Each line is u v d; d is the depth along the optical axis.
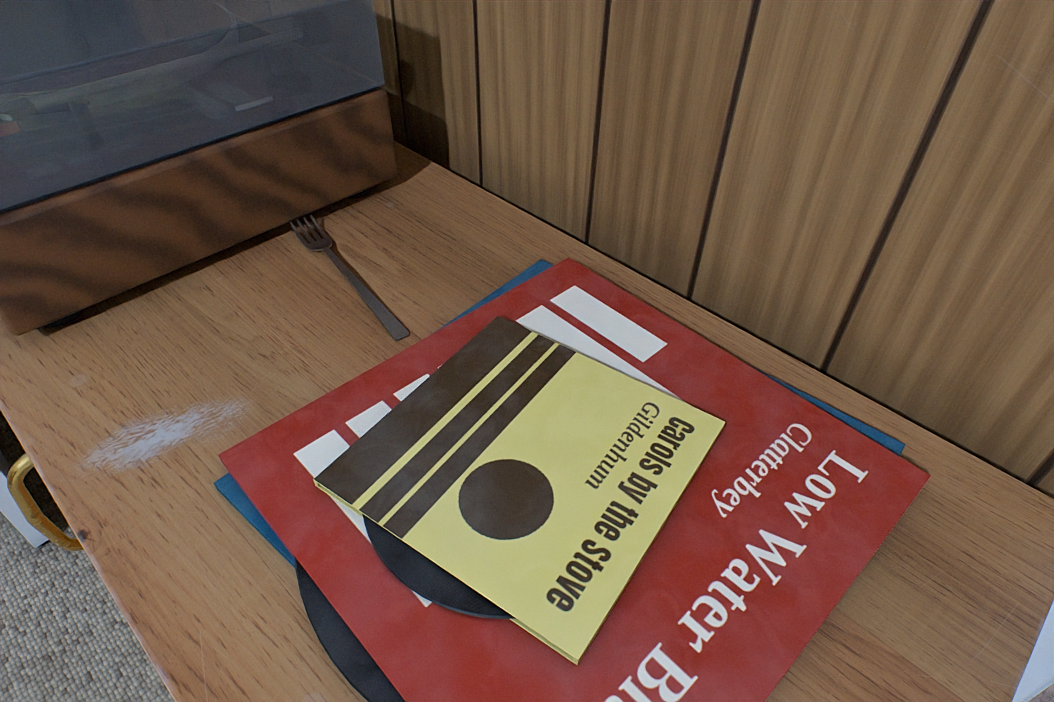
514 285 0.559
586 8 0.531
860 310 0.490
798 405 0.457
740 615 0.348
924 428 0.500
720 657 0.332
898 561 0.388
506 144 0.678
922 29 0.378
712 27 0.465
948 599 0.372
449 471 0.402
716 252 0.557
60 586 1.116
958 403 0.471
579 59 0.560
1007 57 0.357
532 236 0.625
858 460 0.424
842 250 0.477
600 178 0.609
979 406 0.461
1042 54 0.347
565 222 0.672
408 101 0.761
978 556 0.391
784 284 0.525
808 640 0.339
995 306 0.422
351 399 0.452
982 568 0.386
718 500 0.399
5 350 0.499
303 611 0.358
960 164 0.398
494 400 0.445
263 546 0.386
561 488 0.395
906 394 0.496
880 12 0.389
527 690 0.318
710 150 0.514
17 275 0.469
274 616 0.356
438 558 0.360
